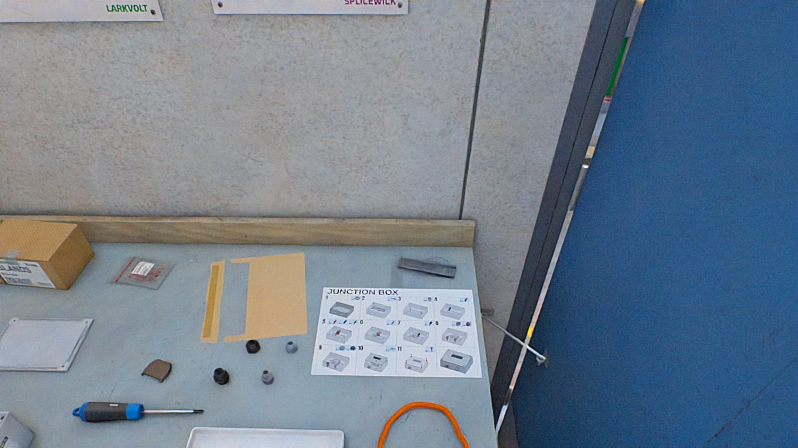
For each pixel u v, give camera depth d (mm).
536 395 1261
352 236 1056
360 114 875
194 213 1048
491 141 908
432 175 966
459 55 795
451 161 942
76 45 795
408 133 900
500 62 802
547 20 753
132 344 905
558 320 1098
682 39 623
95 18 761
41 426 798
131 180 989
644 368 713
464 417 808
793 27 444
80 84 843
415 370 867
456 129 892
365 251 1065
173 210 1043
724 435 535
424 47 788
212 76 829
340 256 1055
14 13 757
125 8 750
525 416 1364
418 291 988
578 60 796
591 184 918
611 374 822
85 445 777
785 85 454
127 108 875
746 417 502
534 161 937
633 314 748
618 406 794
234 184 991
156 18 760
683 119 620
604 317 854
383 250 1067
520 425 1417
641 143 728
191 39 785
